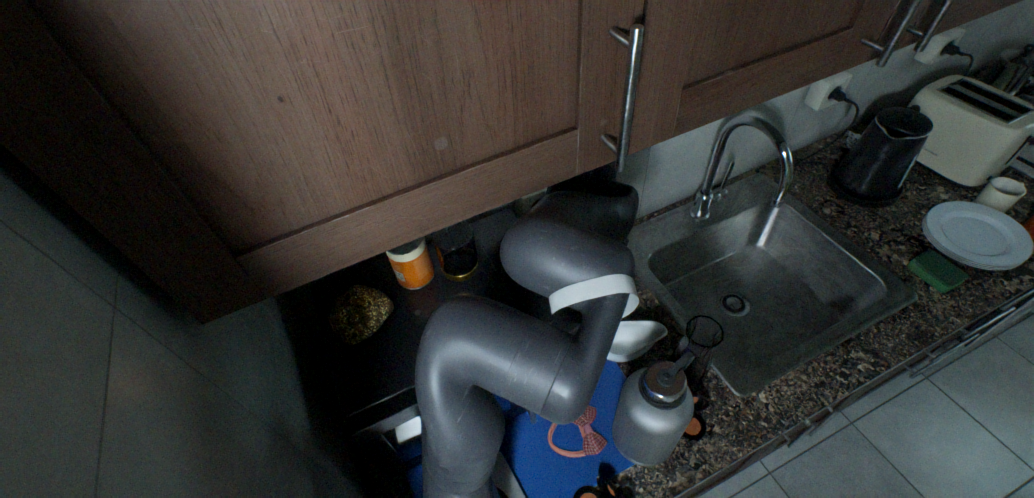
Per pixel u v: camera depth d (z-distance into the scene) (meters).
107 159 0.353
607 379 1.047
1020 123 1.182
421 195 0.511
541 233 0.490
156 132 0.362
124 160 0.359
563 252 0.482
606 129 0.563
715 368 1.041
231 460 0.483
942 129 1.287
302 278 0.517
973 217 1.217
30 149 0.328
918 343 1.042
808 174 1.395
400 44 0.398
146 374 0.402
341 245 0.509
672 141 1.174
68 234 0.377
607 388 1.034
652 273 1.216
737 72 0.595
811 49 0.627
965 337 1.300
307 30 0.360
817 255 1.288
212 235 0.434
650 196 1.295
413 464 0.932
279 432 0.638
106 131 0.341
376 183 0.484
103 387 0.346
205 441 0.450
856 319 1.087
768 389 1.005
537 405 0.444
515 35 0.439
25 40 0.289
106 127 0.339
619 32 0.460
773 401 0.988
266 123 0.394
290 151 0.421
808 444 1.779
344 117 0.421
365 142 0.447
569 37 0.465
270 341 0.755
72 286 0.357
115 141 0.347
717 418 0.976
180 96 0.353
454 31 0.411
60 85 0.311
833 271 1.259
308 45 0.368
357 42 0.382
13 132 0.318
